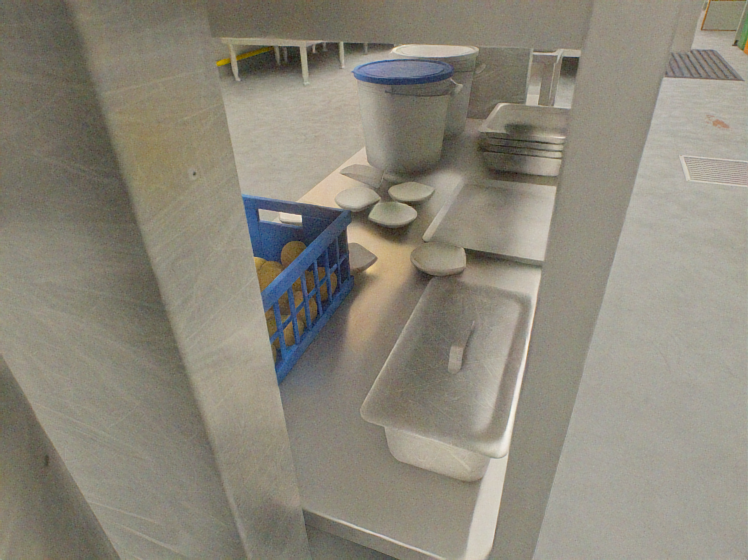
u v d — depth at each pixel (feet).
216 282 1.116
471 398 2.000
